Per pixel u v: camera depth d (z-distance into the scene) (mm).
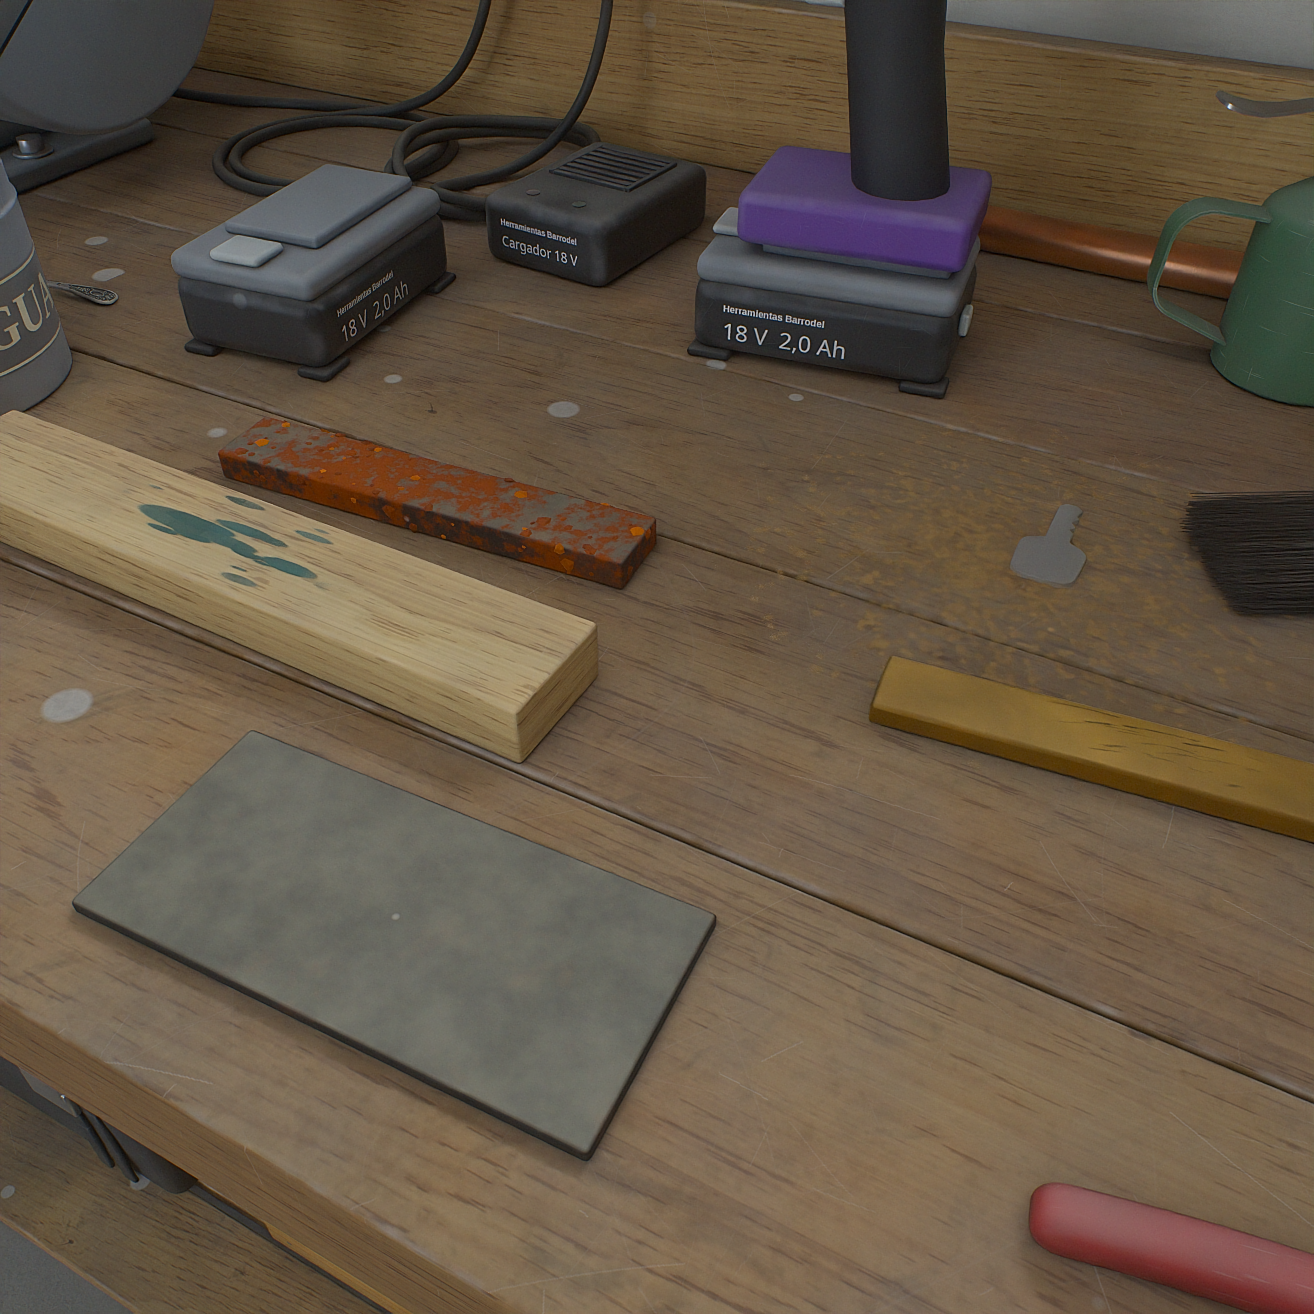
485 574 411
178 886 304
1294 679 373
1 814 328
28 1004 284
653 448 473
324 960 287
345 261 504
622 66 703
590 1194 250
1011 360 532
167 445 473
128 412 492
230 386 509
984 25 620
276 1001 279
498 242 598
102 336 543
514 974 285
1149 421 492
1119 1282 238
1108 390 512
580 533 409
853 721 358
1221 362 518
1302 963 295
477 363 526
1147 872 316
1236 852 321
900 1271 239
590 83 666
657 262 609
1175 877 315
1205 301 578
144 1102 275
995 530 433
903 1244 243
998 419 493
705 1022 281
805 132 674
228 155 723
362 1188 251
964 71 616
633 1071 267
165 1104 267
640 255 597
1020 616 396
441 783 338
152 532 391
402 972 285
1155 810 332
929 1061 274
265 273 490
